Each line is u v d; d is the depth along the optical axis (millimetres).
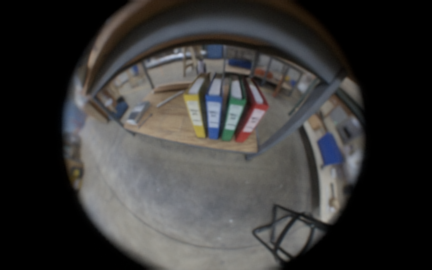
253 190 498
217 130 408
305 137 755
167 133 523
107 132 750
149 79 807
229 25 51
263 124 864
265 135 782
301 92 1768
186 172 587
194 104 278
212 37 347
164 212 363
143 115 632
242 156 667
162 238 194
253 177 560
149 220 276
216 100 251
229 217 381
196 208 425
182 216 370
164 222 305
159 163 606
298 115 171
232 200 465
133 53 69
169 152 672
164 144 713
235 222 349
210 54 2979
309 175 449
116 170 456
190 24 51
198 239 249
